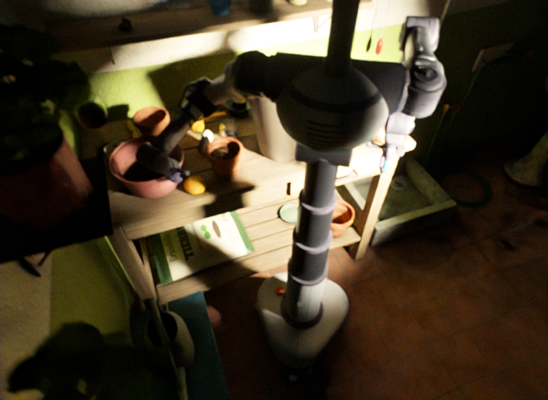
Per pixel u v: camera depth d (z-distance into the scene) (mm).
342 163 912
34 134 448
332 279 2013
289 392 1642
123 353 319
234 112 1550
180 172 1055
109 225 608
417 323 1861
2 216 618
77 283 971
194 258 1725
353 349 1770
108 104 1467
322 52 1654
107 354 317
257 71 804
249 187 1284
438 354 1764
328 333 1554
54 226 593
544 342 1824
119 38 1146
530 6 1928
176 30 1191
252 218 2004
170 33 1187
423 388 1666
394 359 1744
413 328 1844
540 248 2180
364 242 1969
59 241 586
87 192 622
